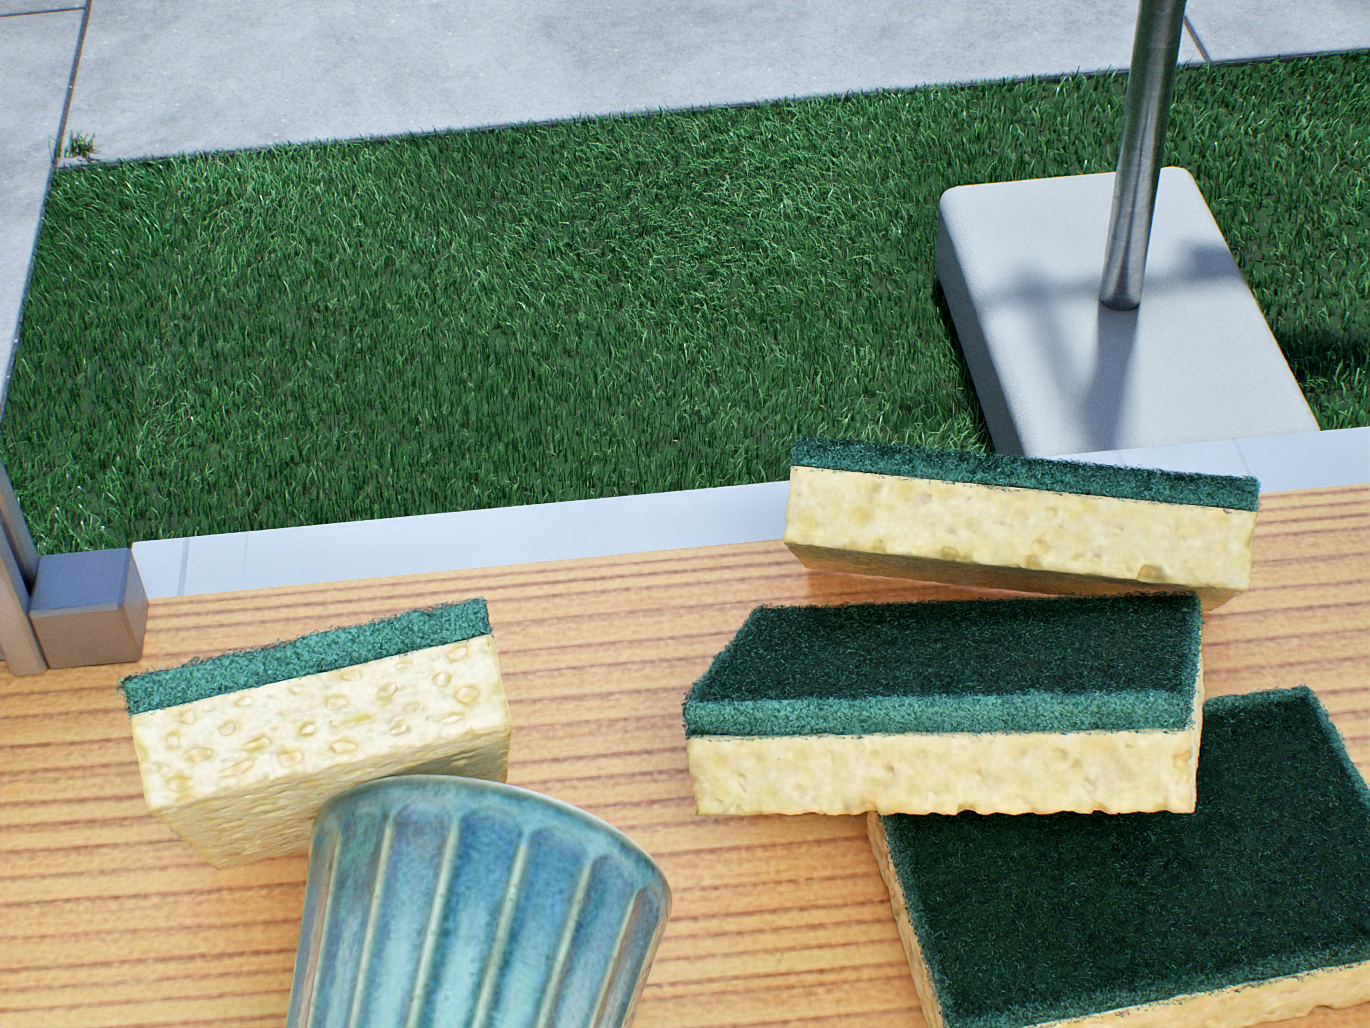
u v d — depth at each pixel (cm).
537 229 211.0
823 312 199.5
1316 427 169.7
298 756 45.3
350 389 195.3
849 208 214.1
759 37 237.6
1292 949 50.1
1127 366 175.5
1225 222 210.0
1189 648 52.1
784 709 51.1
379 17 244.3
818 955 54.1
